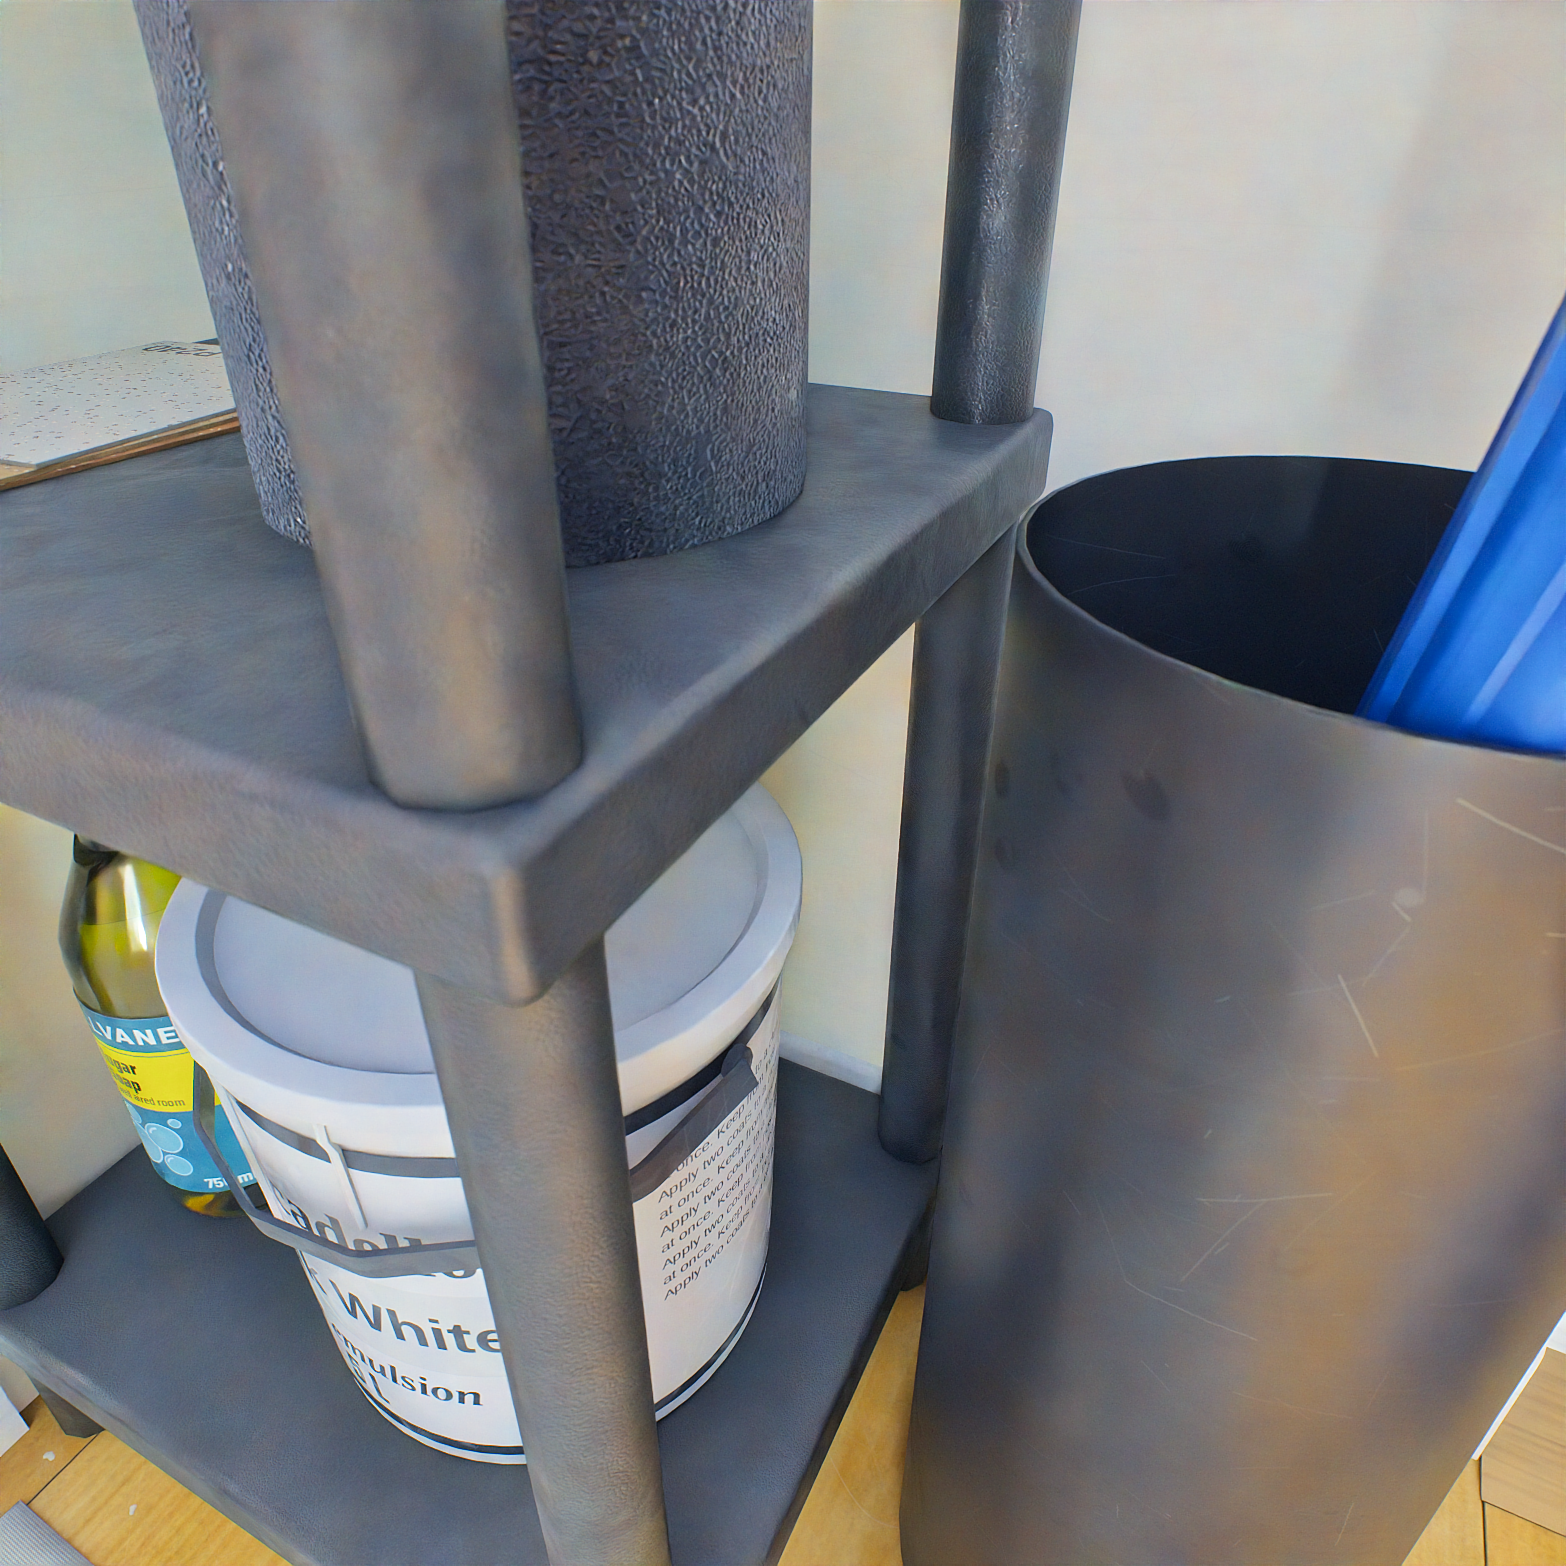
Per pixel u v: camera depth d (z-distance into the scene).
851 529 0.249
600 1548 0.259
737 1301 0.414
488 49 0.112
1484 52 0.281
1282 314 0.328
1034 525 0.264
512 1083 0.176
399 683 0.139
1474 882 0.175
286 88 0.105
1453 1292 0.226
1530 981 0.182
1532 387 0.145
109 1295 0.452
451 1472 0.394
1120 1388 0.275
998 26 0.280
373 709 0.144
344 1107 0.278
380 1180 0.303
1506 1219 0.214
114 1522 0.470
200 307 0.459
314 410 0.122
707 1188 0.355
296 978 0.325
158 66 0.201
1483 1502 0.478
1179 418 0.355
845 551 0.236
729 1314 0.411
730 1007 0.312
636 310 0.207
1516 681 0.162
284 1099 0.283
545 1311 0.210
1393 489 0.300
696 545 0.239
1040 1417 0.304
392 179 0.110
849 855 0.508
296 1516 0.381
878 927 0.522
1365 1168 0.210
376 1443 0.402
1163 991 0.216
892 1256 0.468
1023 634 0.232
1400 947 0.185
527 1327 0.213
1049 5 0.277
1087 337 0.356
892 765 0.473
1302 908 0.190
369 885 0.155
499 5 0.112
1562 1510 0.472
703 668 0.187
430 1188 0.303
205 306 0.460
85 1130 0.504
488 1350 0.349
